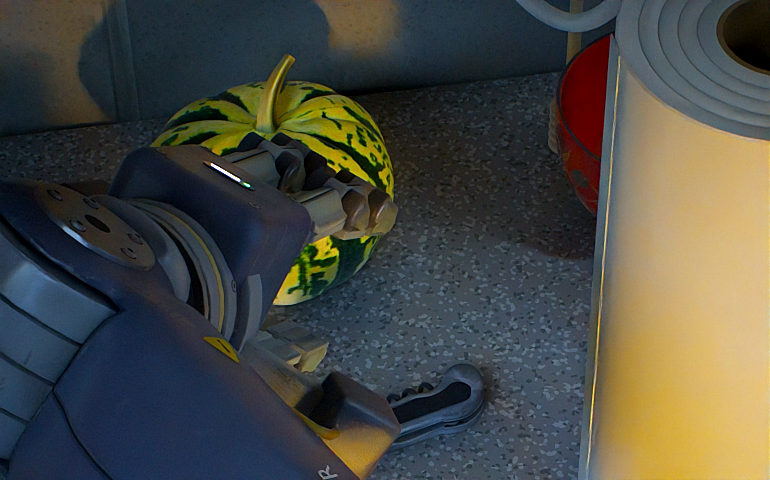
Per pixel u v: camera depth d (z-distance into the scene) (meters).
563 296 1.090
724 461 0.859
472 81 1.198
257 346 0.730
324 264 1.029
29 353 0.611
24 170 1.138
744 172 0.753
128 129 1.161
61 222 0.616
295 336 0.881
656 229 0.792
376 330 1.072
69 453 0.596
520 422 1.036
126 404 0.591
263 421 0.595
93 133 1.158
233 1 1.128
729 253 0.781
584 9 1.178
